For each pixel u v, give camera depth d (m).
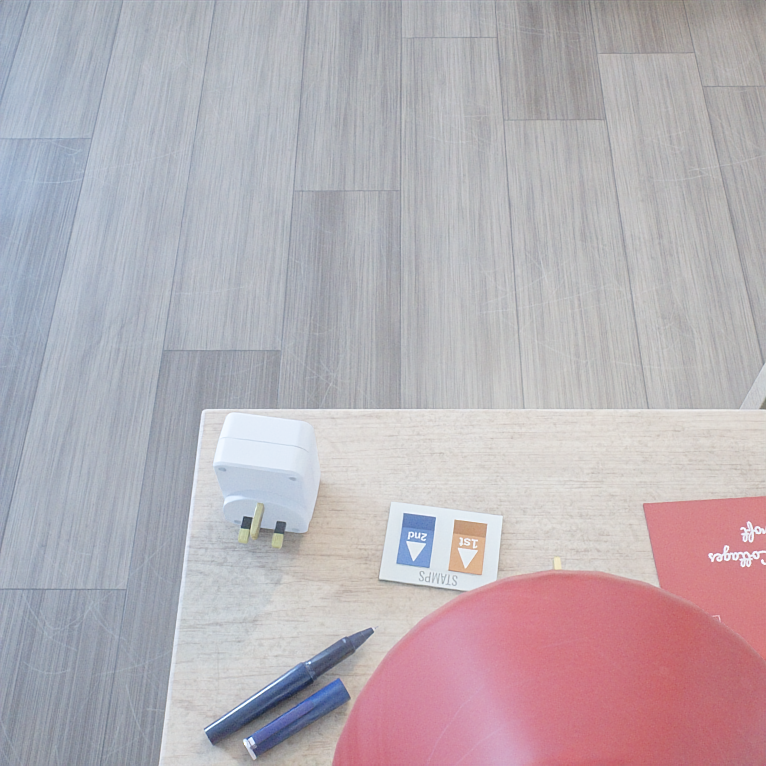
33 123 1.918
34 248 1.757
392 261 1.730
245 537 0.654
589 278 1.705
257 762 0.599
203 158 1.864
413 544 0.666
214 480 0.696
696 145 1.863
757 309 1.667
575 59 1.988
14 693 1.356
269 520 0.662
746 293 1.684
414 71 1.977
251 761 0.599
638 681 0.228
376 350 1.635
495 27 2.041
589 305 1.676
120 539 1.470
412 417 0.720
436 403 1.582
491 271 1.716
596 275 1.708
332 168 1.846
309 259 1.735
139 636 1.395
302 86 1.960
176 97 1.949
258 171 1.845
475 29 2.039
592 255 1.732
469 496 0.687
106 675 1.367
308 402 1.586
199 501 0.688
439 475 0.696
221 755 0.601
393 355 1.630
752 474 0.692
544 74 1.967
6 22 2.071
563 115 1.908
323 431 0.715
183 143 1.885
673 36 2.019
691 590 0.647
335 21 2.058
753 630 0.633
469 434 0.712
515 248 1.741
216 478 0.697
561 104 1.924
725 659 0.248
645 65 1.976
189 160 1.862
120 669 1.371
